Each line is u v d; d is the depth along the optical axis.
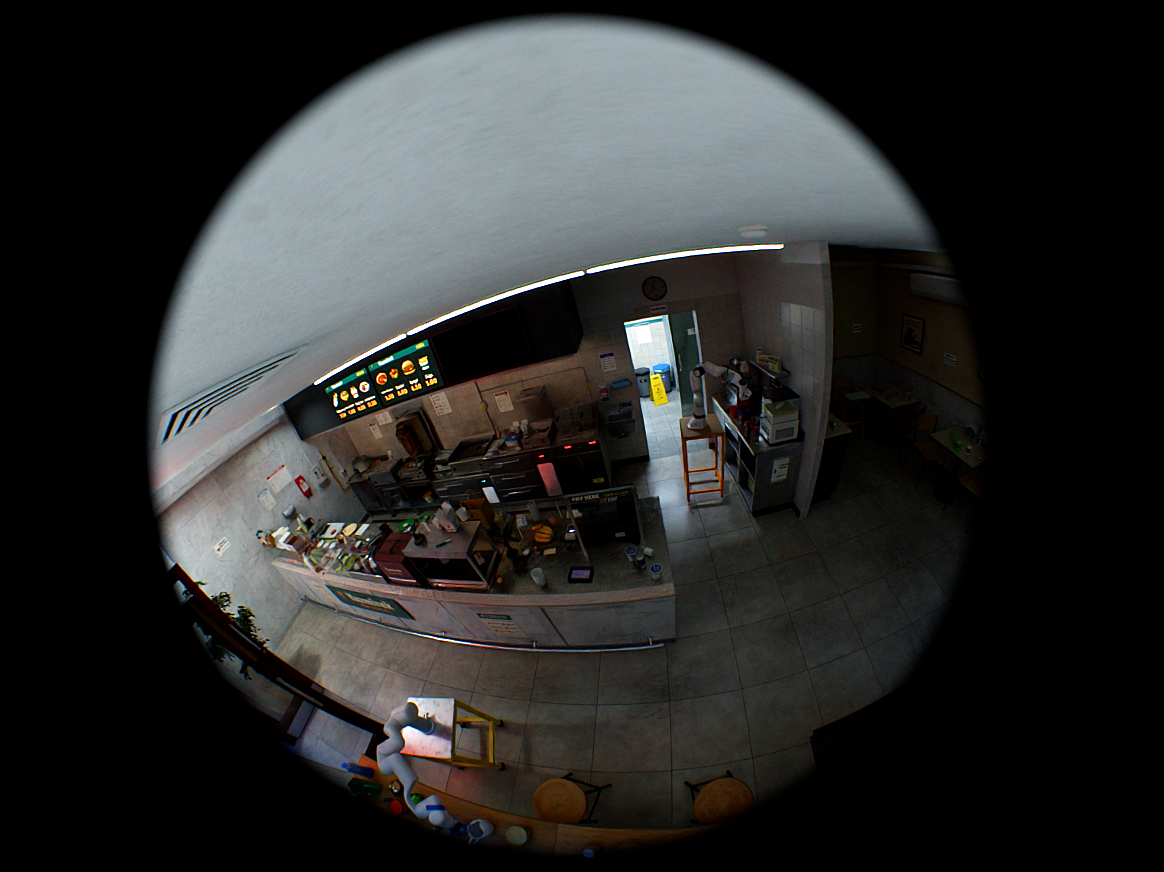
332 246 0.187
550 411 4.150
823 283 1.570
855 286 2.747
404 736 1.103
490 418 4.456
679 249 1.703
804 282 1.800
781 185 0.294
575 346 2.811
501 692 1.969
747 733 1.188
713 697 1.532
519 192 0.252
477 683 2.068
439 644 2.498
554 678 2.033
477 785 1.204
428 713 1.247
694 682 1.695
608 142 0.171
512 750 1.476
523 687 1.993
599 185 0.284
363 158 0.098
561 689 1.928
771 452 2.526
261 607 2.401
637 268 3.249
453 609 2.111
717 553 2.725
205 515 1.981
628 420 3.844
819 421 2.101
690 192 0.353
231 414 0.813
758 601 2.096
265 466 3.092
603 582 1.879
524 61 0.067
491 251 0.529
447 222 0.272
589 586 1.878
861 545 2.010
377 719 1.687
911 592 1.337
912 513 1.908
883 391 2.760
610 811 0.960
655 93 0.103
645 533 2.162
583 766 1.303
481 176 0.187
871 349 3.108
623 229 0.649
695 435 3.085
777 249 2.005
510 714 1.771
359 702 1.833
